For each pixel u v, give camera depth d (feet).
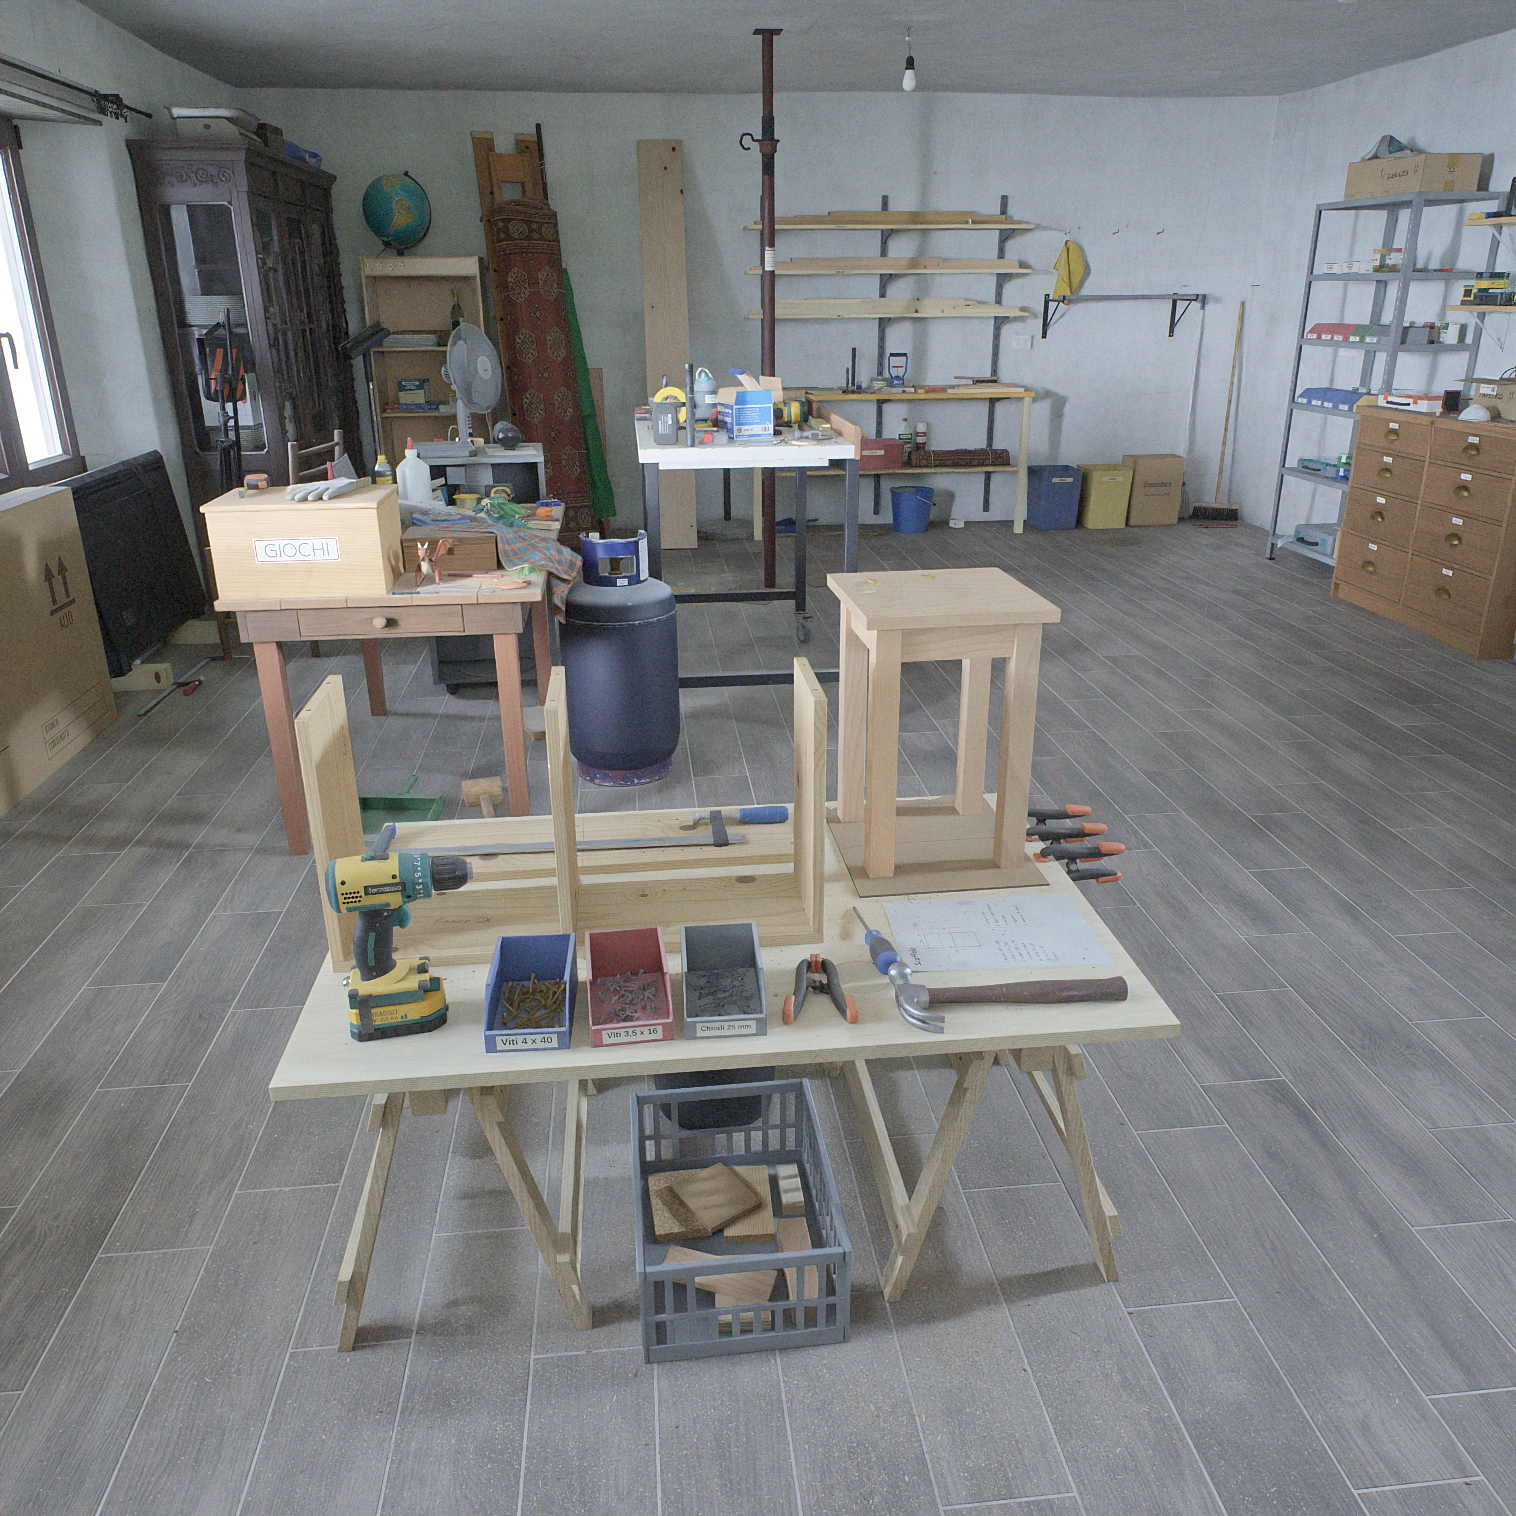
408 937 5.788
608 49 18.443
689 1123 7.141
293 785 10.467
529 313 21.747
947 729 13.652
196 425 18.644
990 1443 5.216
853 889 6.347
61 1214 6.551
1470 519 16.056
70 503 13.211
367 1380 5.535
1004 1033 5.113
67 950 9.186
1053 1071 5.658
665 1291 5.480
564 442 22.364
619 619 11.432
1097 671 15.674
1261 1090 7.491
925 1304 5.931
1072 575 20.900
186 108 16.715
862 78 21.354
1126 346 24.899
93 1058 7.886
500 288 22.363
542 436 22.203
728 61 19.566
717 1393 5.462
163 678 15.185
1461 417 16.268
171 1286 6.071
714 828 6.796
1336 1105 7.349
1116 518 24.851
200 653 16.736
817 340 24.200
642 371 24.049
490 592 9.921
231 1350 5.701
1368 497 18.253
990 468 23.976
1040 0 15.653
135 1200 6.649
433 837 6.847
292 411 19.614
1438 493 16.668
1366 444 18.247
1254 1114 7.274
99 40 15.898
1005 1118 7.256
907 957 5.693
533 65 19.622
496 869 6.463
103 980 8.781
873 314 23.323
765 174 17.747
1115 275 24.375
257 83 21.096
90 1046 8.012
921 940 5.842
